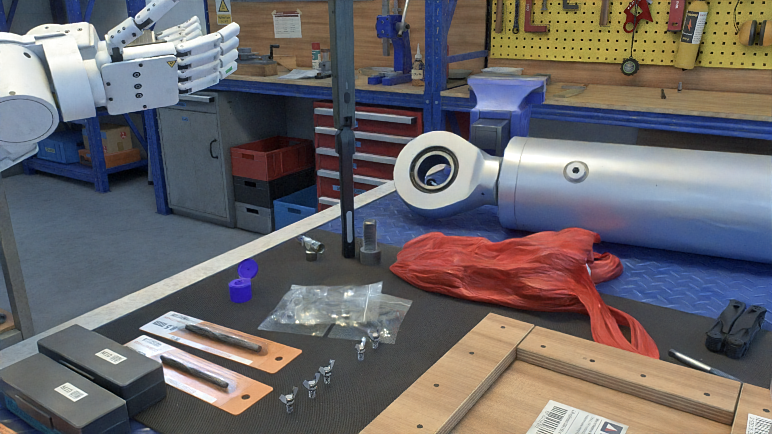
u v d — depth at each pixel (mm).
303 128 3995
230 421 589
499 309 795
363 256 930
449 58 2779
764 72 2505
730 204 872
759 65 2492
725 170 889
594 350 652
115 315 793
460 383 598
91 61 698
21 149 697
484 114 1288
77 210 4100
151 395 610
